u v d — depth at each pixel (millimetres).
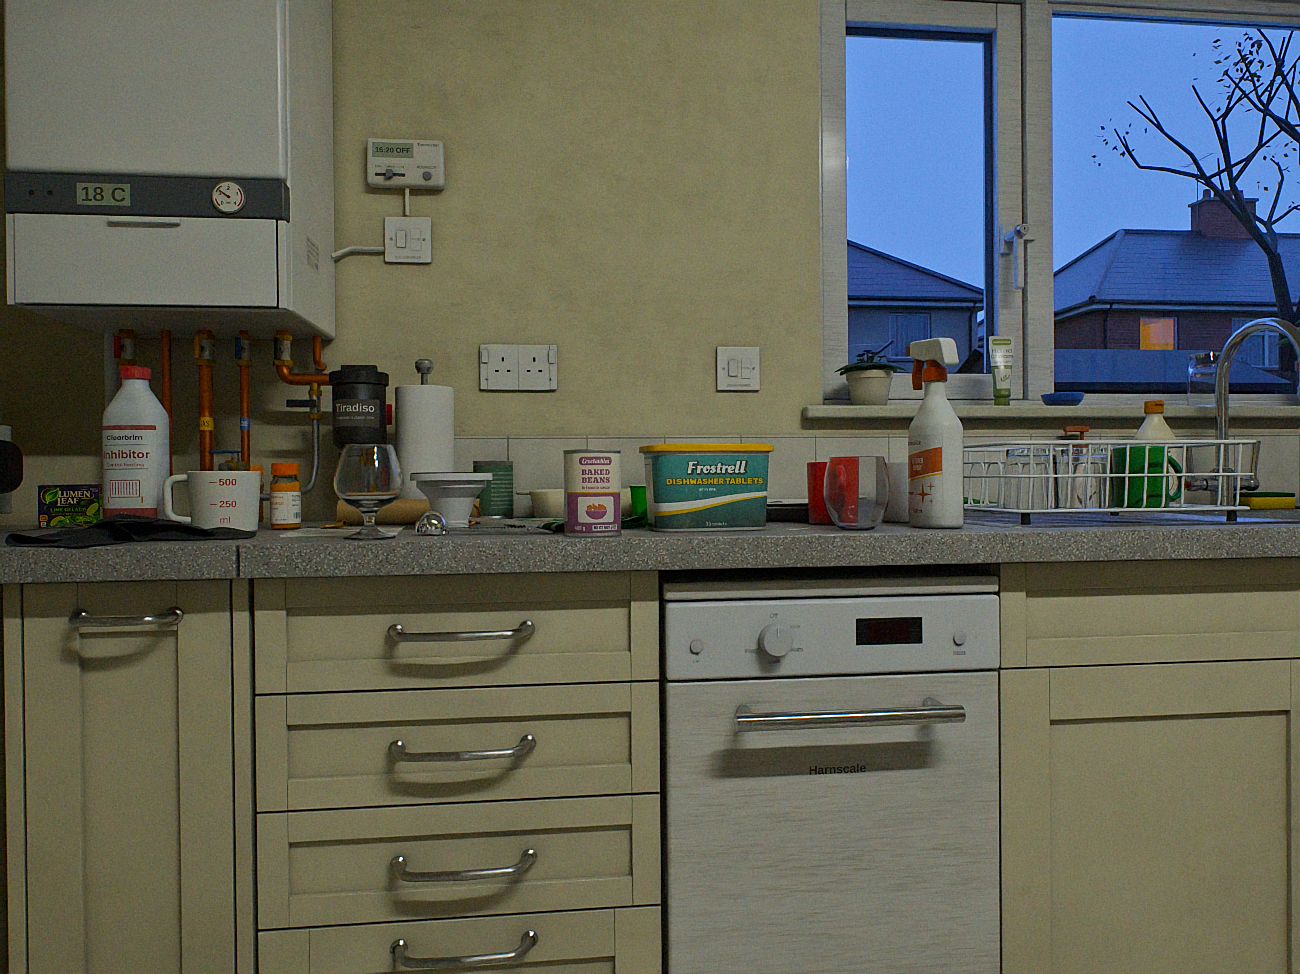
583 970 1078
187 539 1054
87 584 1002
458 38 1615
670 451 1133
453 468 1492
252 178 1294
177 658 1021
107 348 1492
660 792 1125
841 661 1088
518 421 1632
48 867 1000
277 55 1292
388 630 1037
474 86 1618
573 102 1639
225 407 1572
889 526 1232
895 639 1095
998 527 1184
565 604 1072
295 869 1038
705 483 1143
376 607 1047
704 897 1074
